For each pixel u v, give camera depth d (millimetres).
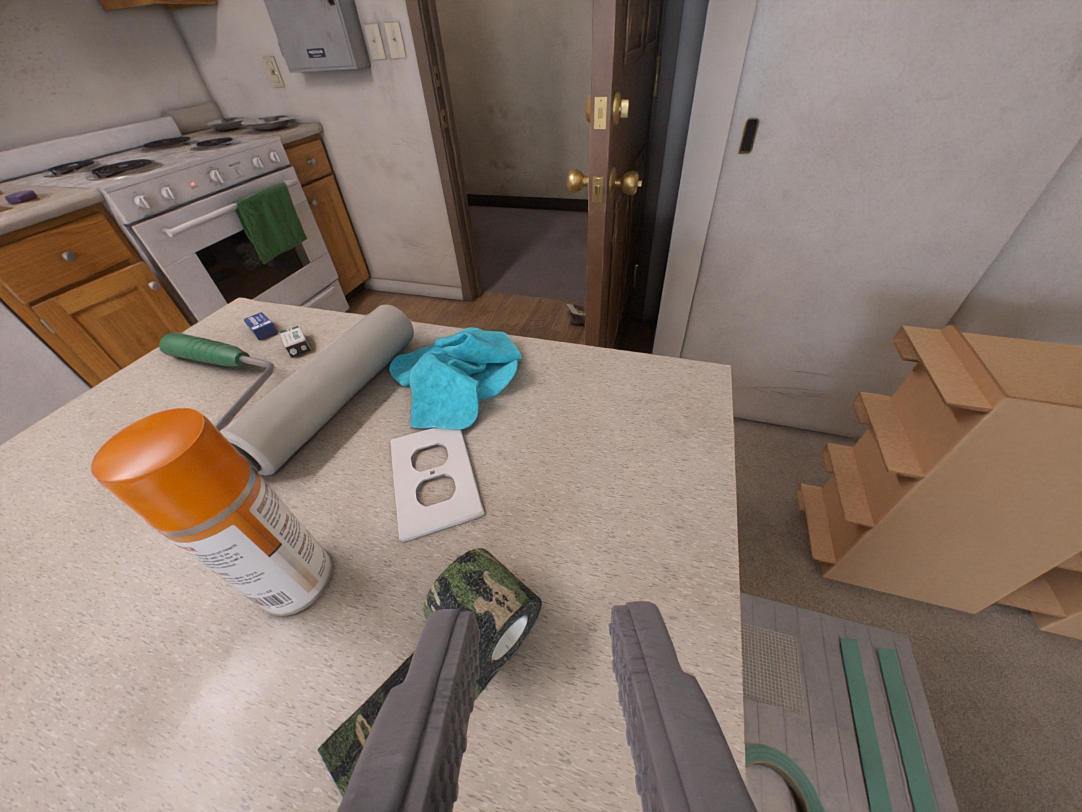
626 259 1567
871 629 624
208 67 1974
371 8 1619
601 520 331
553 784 216
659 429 400
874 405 993
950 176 958
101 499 370
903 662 589
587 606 283
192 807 215
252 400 463
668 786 57
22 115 1482
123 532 343
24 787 223
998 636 1031
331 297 2222
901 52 851
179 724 243
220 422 395
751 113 994
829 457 1136
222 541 222
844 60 885
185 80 1953
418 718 67
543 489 355
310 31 1644
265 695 252
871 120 936
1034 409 678
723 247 1220
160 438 197
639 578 295
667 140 1624
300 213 1937
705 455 374
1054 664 979
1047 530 829
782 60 915
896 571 1055
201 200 1524
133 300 1398
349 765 225
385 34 1666
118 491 185
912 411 915
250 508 229
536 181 3442
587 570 301
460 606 235
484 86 3089
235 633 280
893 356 1281
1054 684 950
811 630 628
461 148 3444
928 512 894
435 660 80
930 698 947
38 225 1176
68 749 235
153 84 1838
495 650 249
